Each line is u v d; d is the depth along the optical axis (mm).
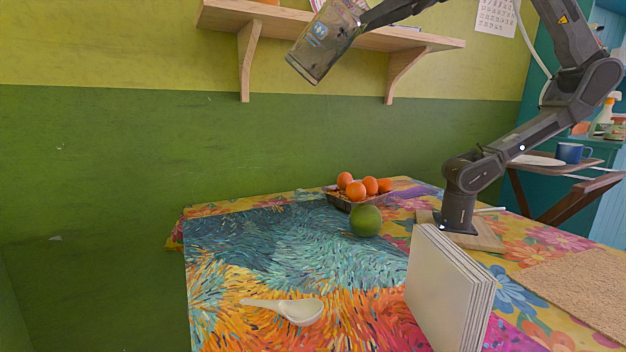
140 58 686
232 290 413
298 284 430
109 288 792
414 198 825
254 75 822
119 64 671
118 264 786
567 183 1342
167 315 893
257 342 326
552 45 1337
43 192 668
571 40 493
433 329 320
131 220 772
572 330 356
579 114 517
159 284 855
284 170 948
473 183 547
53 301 737
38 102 622
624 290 431
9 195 641
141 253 807
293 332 341
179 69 730
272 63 836
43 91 621
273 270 463
